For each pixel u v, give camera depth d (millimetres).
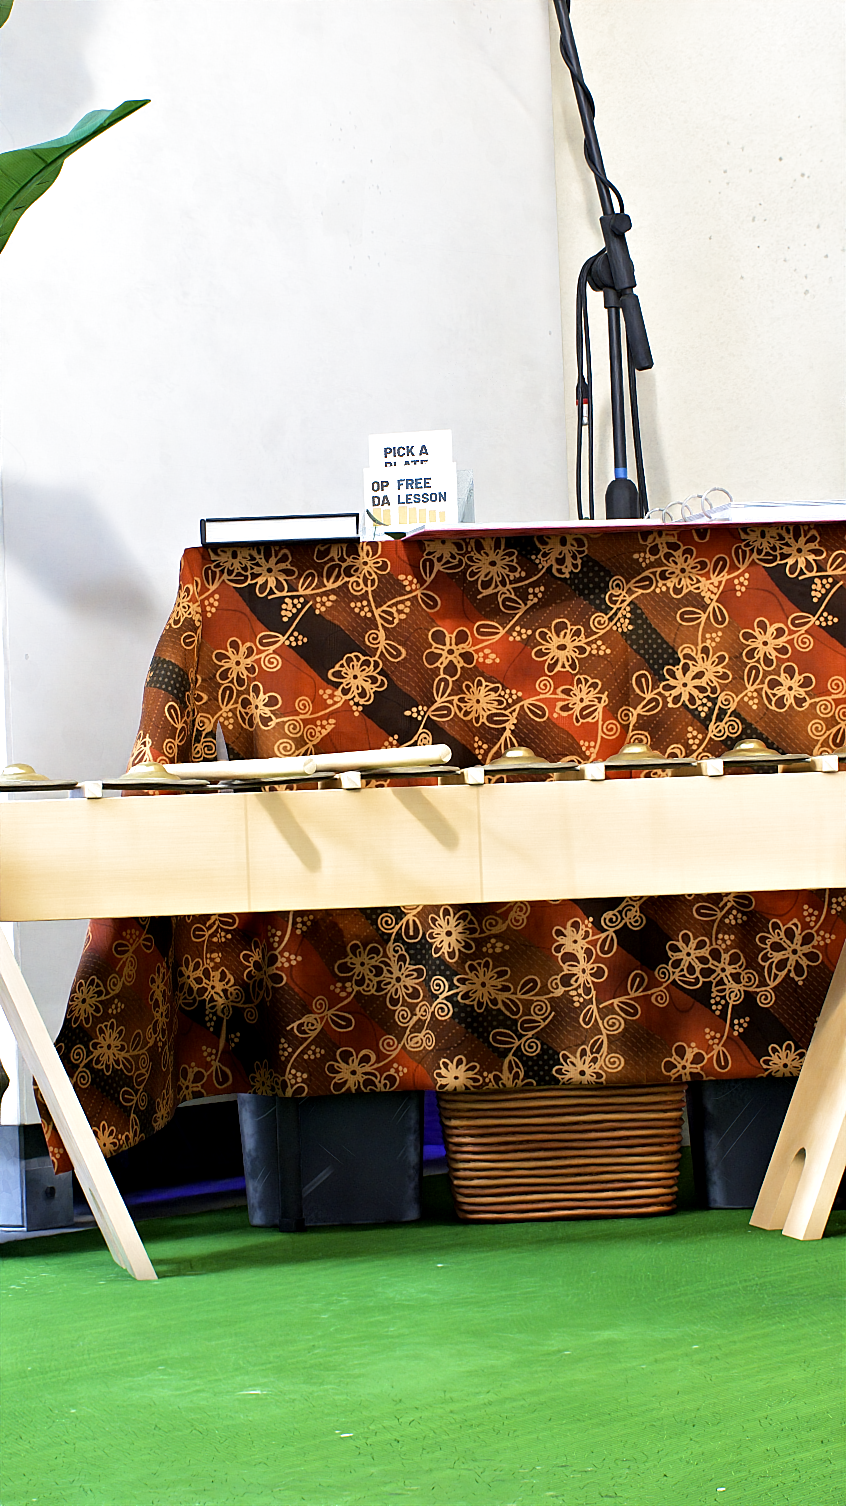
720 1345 3043
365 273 4859
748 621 4101
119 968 3923
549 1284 3524
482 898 3799
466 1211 4129
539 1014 4099
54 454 4347
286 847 3763
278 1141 4133
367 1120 4172
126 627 4437
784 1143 3995
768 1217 3958
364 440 4840
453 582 4098
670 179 5132
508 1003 4091
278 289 4708
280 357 4704
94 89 4436
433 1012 4073
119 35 4479
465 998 4059
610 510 4802
